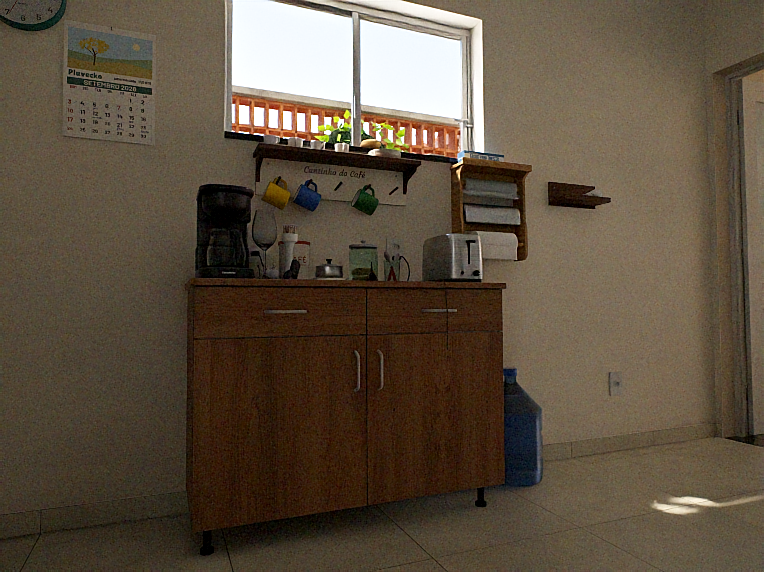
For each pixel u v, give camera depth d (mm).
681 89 3074
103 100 1915
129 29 1961
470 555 1616
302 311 1662
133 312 1930
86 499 1850
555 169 2698
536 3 2693
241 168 2098
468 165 2381
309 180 2111
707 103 3147
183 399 1983
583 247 2748
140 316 1938
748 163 3125
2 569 1543
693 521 1863
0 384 1768
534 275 2622
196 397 1567
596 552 1632
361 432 1759
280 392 1662
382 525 1841
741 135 3138
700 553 1622
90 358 1871
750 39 2919
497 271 2540
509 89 2608
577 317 2715
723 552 1628
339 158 2131
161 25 2004
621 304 2833
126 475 1900
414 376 1841
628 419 2821
